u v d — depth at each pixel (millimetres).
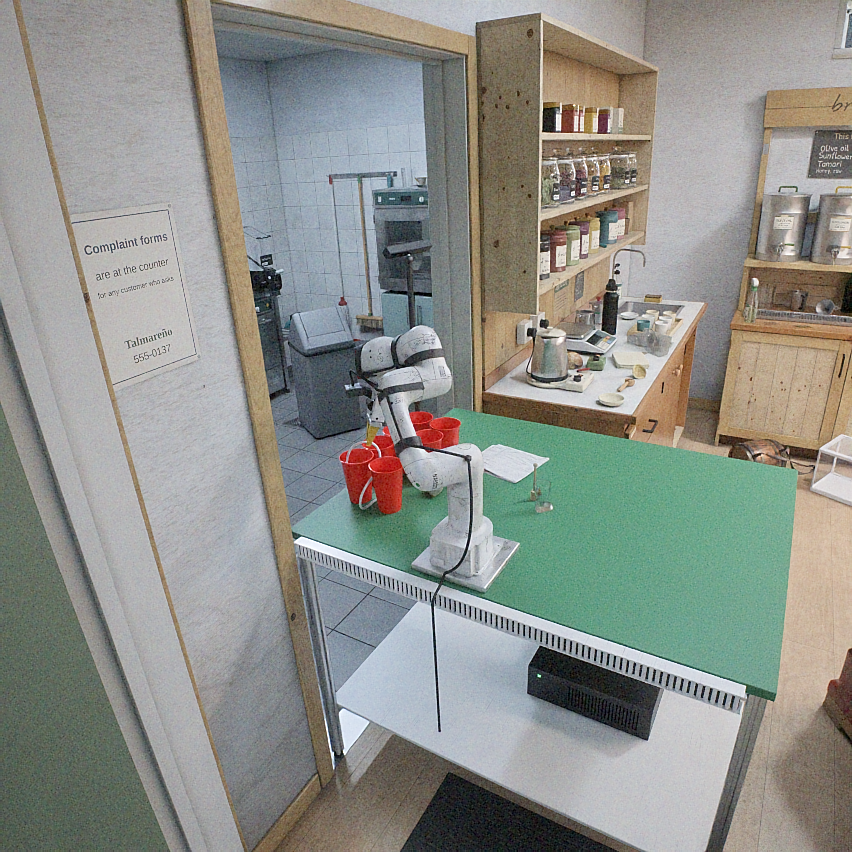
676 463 1817
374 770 1902
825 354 3295
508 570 1398
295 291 5902
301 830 1731
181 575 1253
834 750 1853
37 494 757
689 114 3704
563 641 1207
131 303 1051
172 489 1199
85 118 928
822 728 1930
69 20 877
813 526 2964
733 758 1146
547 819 1722
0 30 629
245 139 5069
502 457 1903
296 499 3480
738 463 1796
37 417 730
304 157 5270
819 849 1583
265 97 5172
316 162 5227
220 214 1172
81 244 956
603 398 2245
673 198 3933
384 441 1787
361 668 2002
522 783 1598
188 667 1035
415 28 1610
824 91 3261
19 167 674
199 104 1092
